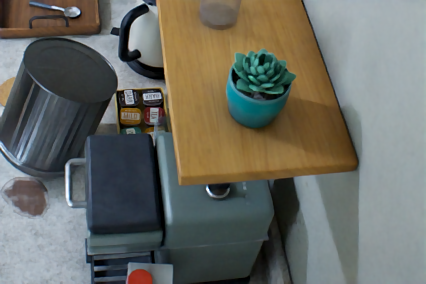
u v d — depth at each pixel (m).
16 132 1.171
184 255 1.027
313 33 0.982
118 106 1.436
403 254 0.690
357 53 0.824
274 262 1.138
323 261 0.941
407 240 0.682
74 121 1.153
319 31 0.963
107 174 0.986
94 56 1.275
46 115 1.135
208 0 1.000
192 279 1.105
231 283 1.150
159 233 0.959
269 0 1.023
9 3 1.615
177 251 1.012
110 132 1.387
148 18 1.429
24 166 1.190
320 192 0.958
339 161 0.810
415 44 0.672
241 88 0.779
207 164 0.777
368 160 0.788
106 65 1.270
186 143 0.795
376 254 0.760
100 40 1.585
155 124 1.389
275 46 0.948
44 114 1.135
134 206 0.952
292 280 1.093
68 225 1.205
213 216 0.964
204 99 0.853
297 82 0.902
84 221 1.218
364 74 0.802
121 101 1.412
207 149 0.794
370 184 0.781
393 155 0.721
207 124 0.823
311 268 0.995
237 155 0.794
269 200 1.001
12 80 1.438
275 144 0.816
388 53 0.736
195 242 0.999
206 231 0.978
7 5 1.609
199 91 0.862
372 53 0.779
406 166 0.689
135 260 1.160
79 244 1.180
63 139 1.170
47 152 1.177
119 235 0.945
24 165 1.186
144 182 0.987
